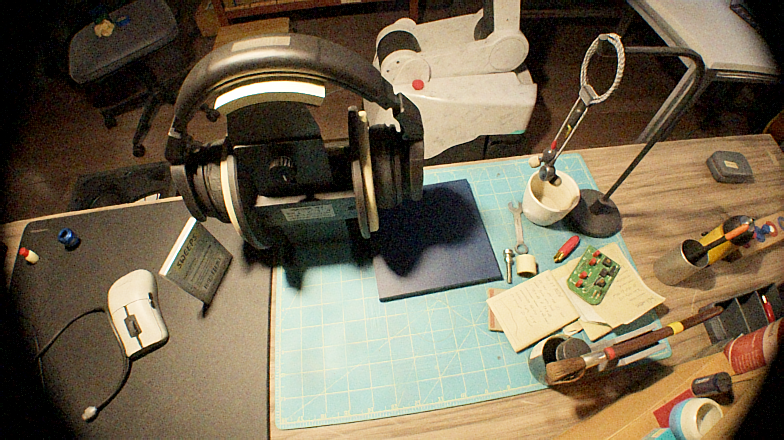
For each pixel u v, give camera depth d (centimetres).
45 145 157.3
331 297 42.6
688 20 72.1
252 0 164.5
